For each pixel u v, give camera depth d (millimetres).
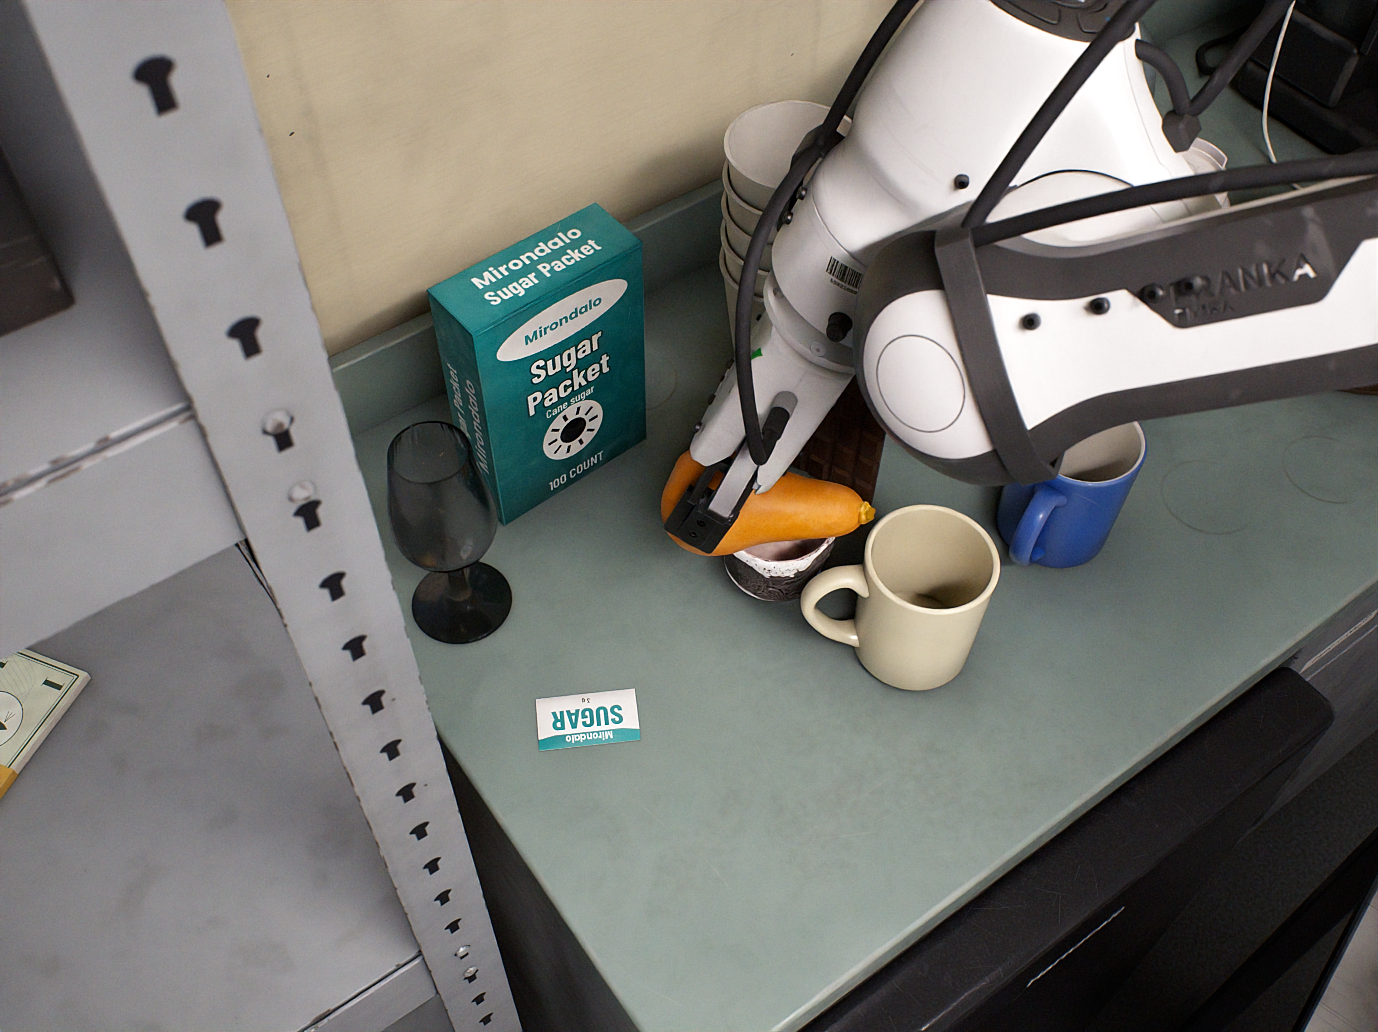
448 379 863
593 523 938
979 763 834
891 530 838
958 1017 800
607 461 968
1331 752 1599
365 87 815
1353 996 853
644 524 938
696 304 1068
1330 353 415
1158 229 443
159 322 332
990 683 867
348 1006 683
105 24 275
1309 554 932
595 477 962
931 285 482
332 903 713
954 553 853
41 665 787
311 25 766
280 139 804
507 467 893
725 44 972
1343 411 1011
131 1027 673
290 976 690
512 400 851
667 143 1004
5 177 345
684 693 860
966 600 867
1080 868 851
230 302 341
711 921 772
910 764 832
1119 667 876
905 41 552
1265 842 1747
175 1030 673
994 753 838
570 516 941
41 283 372
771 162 915
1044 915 833
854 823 809
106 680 790
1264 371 429
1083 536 888
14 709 770
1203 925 1680
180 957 695
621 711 847
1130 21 419
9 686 779
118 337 376
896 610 796
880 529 824
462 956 718
